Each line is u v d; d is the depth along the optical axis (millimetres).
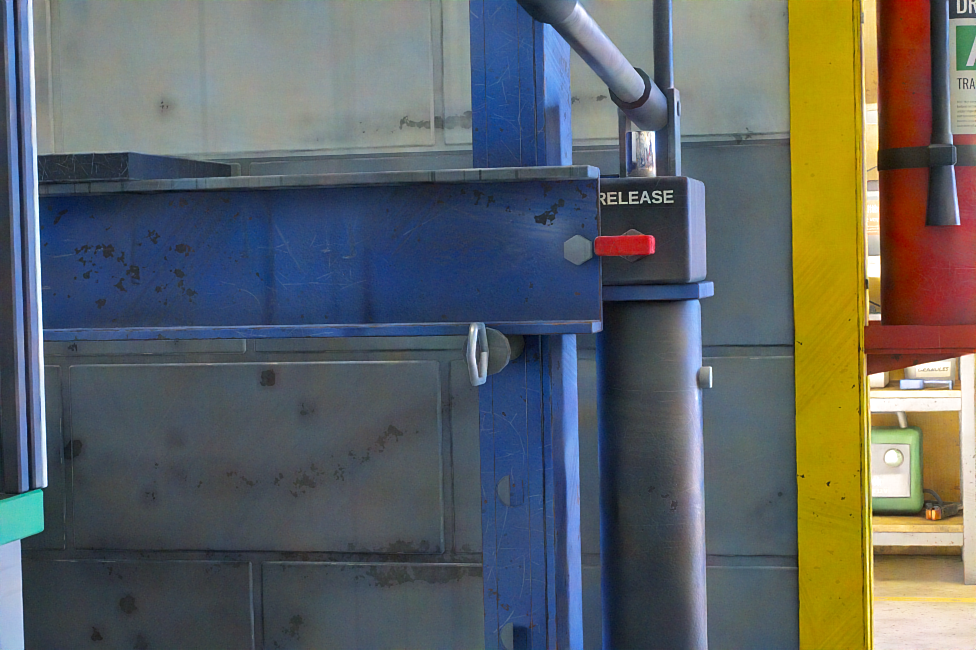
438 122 1901
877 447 5402
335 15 1916
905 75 1845
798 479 1832
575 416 1535
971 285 1833
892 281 1871
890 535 5216
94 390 1984
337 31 1916
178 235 1485
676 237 1410
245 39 1937
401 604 1925
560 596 1460
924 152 1835
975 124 1828
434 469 1911
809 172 1818
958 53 1824
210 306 1482
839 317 1818
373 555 1933
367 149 1918
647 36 1850
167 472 1971
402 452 1917
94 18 1970
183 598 1974
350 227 1456
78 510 1993
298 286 1466
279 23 1929
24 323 1100
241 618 1962
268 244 1470
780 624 1845
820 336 1822
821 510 1828
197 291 1484
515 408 1446
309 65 1924
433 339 1906
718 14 1835
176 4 1951
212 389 1957
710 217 1845
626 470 1447
